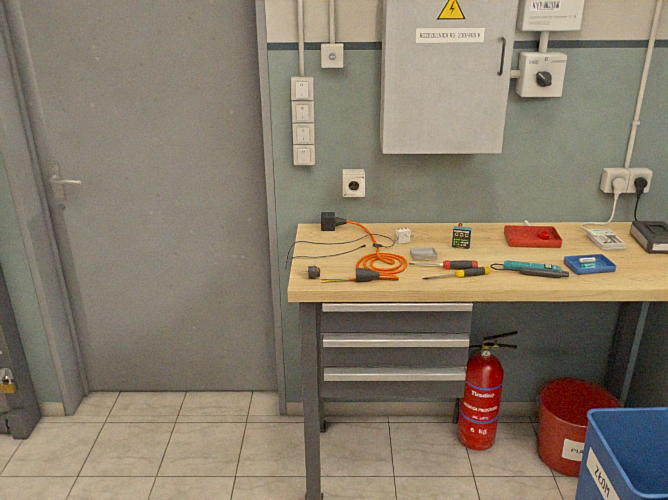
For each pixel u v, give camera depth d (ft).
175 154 7.600
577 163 7.065
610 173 6.953
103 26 6.968
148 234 8.065
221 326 8.662
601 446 5.836
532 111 6.815
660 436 6.299
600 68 6.613
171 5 6.867
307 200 7.285
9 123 7.059
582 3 6.116
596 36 6.474
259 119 7.406
